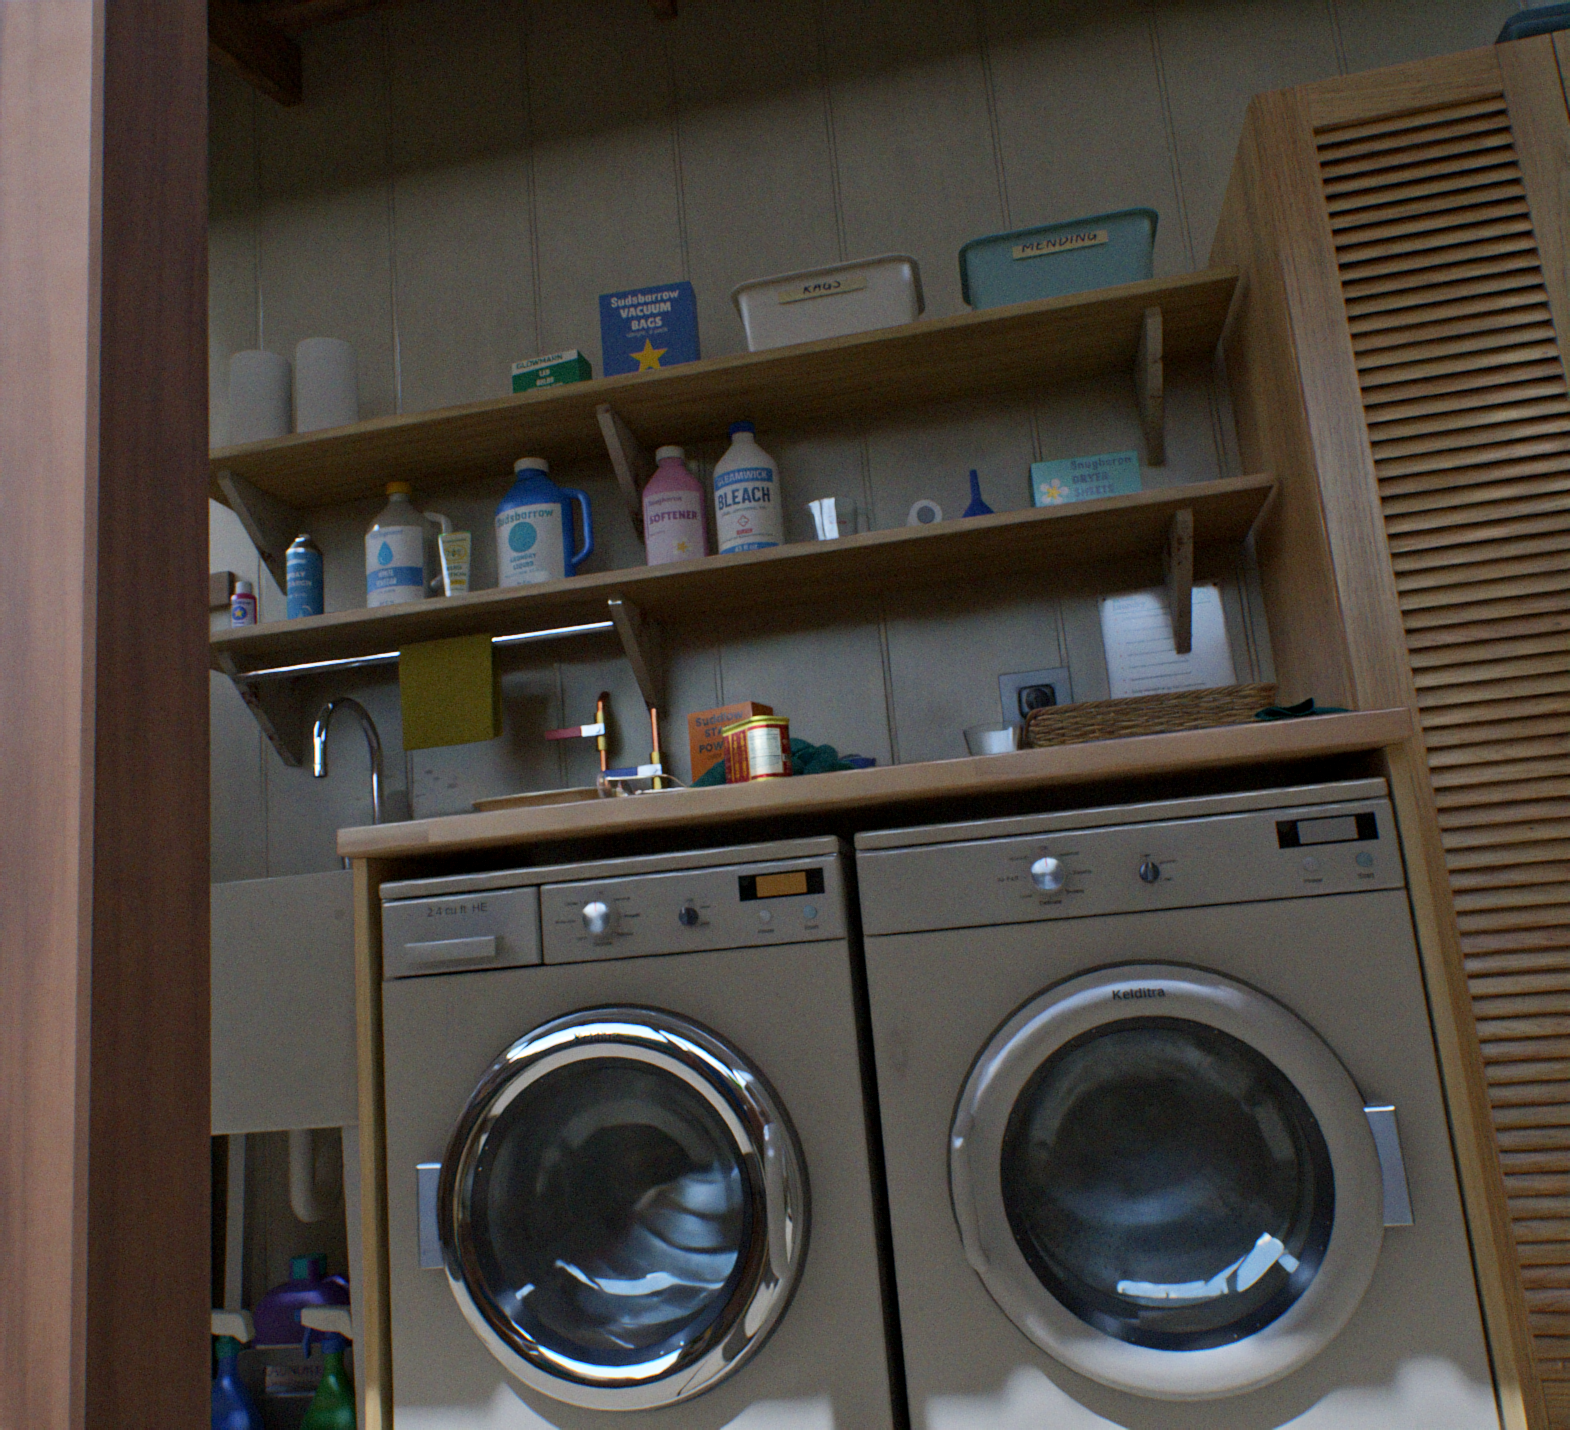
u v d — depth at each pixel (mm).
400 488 2265
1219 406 2138
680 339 2197
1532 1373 1437
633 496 2233
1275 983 1360
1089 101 2276
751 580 2065
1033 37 2319
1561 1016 1499
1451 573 1604
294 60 2620
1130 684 2086
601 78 2494
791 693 2209
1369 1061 1328
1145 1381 1281
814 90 2393
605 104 2483
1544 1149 1482
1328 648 1701
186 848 620
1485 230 1663
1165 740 1386
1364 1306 1292
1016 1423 1341
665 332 2203
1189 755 1378
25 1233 530
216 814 2402
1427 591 1610
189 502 656
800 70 2407
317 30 2657
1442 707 1585
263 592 2460
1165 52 2261
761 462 2101
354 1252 1636
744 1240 1401
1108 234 1984
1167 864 1399
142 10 667
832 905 1467
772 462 2115
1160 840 1404
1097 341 2059
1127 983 1349
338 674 2397
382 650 2289
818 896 1472
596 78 2497
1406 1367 1276
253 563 2476
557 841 1614
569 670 2302
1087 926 1409
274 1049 1682
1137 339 2064
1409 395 1646
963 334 1998
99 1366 526
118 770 580
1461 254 1662
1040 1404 1339
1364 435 1646
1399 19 2183
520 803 1884
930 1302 1378
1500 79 1686
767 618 2241
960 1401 1356
